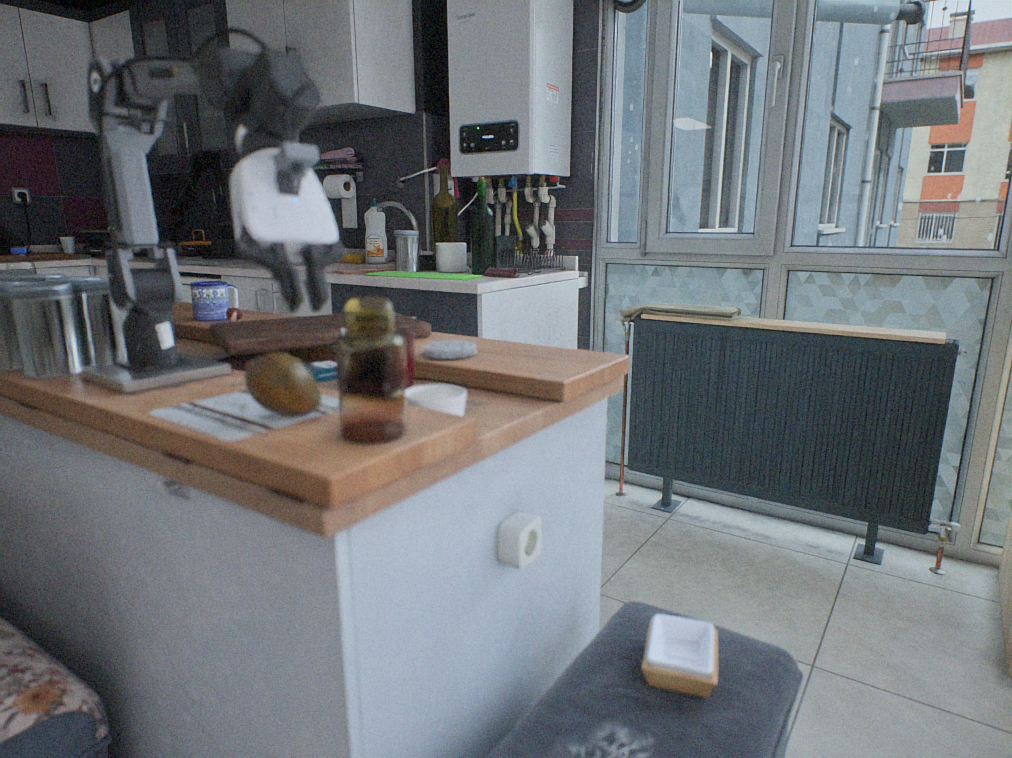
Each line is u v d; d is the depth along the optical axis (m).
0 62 2.981
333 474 0.646
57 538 1.125
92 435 0.906
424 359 1.173
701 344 2.311
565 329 2.376
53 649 1.250
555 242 2.740
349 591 0.722
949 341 1.935
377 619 0.767
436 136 2.710
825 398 2.125
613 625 1.069
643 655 0.987
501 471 0.949
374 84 2.464
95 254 3.268
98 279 1.145
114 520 0.985
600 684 0.928
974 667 1.638
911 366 1.972
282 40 2.540
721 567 2.109
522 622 1.064
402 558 0.790
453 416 0.835
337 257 0.753
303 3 2.442
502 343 1.322
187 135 2.941
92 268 3.166
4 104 3.014
